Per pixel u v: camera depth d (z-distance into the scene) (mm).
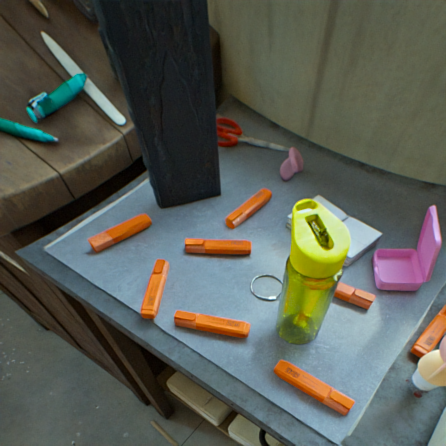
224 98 725
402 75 559
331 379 415
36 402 1228
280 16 615
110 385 1264
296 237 311
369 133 603
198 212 564
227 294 479
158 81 456
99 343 816
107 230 514
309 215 320
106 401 1232
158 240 531
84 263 505
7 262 768
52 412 1210
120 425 1189
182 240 531
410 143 583
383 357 431
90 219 553
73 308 689
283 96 653
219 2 665
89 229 539
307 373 403
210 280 492
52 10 648
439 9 529
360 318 461
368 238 511
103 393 1248
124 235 519
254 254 518
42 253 514
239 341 441
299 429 386
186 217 558
